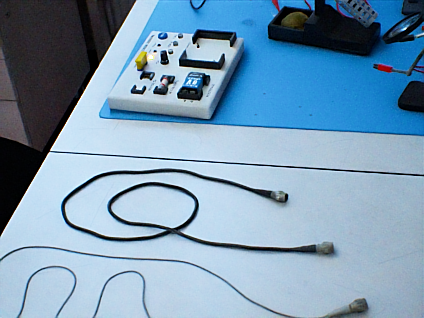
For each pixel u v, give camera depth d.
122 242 1.051
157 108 1.255
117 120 1.269
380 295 0.944
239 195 1.104
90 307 0.968
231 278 0.985
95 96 1.329
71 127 1.265
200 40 1.383
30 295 0.992
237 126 1.230
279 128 1.216
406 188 1.086
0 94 2.369
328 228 1.039
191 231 1.056
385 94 1.259
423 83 1.249
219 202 1.096
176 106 1.241
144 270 1.008
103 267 1.018
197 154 1.184
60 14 2.641
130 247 1.043
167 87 1.265
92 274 1.011
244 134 1.212
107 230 1.072
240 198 1.099
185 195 1.114
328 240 1.022
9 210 1.624
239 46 1.359
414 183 1.093
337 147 1.168
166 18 1.514
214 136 1.215
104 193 1.132
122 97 1.266
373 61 1.336
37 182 1.164
